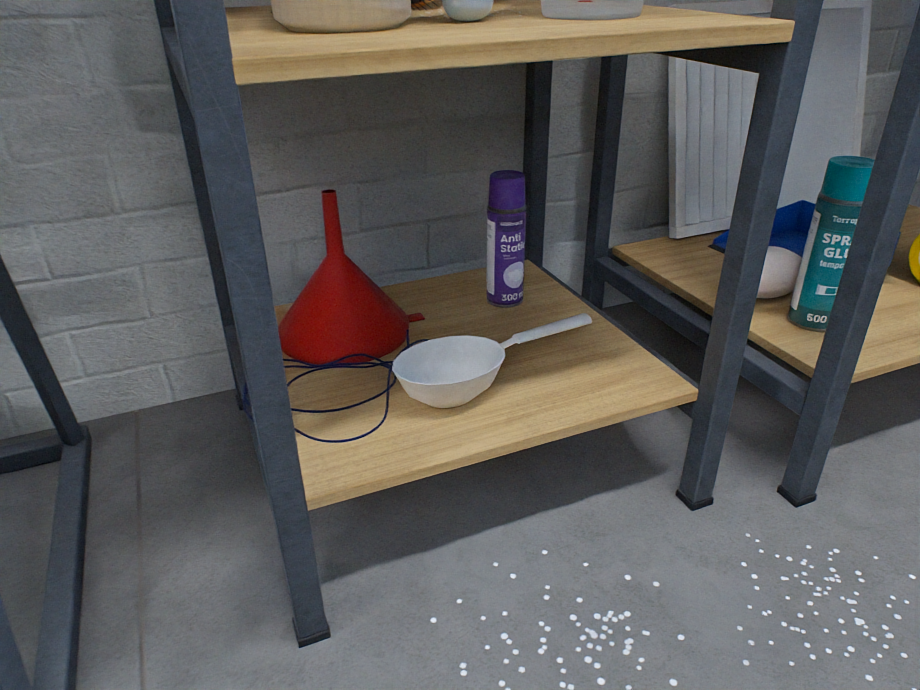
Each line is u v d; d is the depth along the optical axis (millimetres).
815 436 877
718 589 817
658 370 907
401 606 802
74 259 1008
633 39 576
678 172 1258
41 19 865
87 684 722
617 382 884
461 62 528
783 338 976
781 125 681
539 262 1245
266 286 551
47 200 959
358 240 1167
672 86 1219
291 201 1092
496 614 791
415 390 790
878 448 1039
